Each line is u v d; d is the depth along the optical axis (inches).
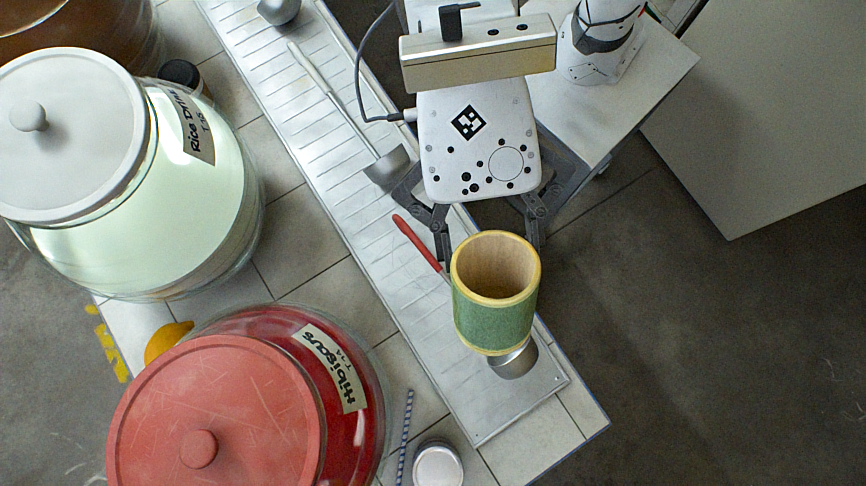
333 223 34.95
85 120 20.83
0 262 71.01
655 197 74.05
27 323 69.19
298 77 37.48
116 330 33.48
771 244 72.66
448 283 33.27
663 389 68.10
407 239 34.86
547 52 11.92
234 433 18.16
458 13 11.47
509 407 32.53
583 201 73.81
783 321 70.26
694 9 56.73
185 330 31.42
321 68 37.71
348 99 37.18
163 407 18.49
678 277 71.48
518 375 30.57
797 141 52.62
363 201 35.47
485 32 11.97
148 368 19.04
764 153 57.11
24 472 65.05
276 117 36.81
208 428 18.16
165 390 18.74
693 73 59.76
